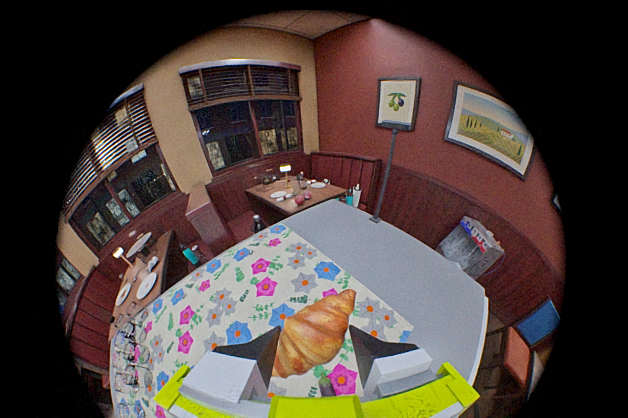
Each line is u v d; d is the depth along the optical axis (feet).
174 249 4.082
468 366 0.693
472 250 2.597
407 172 3.648
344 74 2.311
